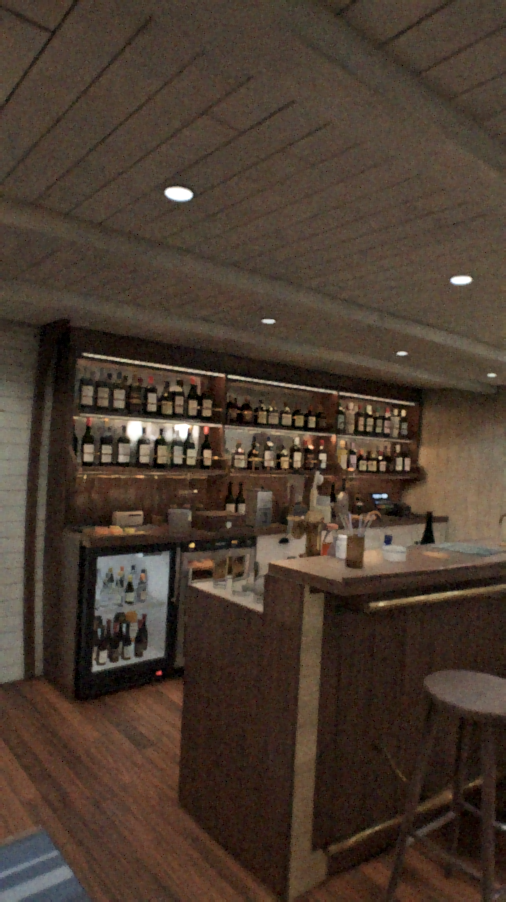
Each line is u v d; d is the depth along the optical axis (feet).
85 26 3.117
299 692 6.137
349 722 6.587
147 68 3.439
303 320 9.792
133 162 4.598
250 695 6.678
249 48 2.892
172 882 6.352
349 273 7.126
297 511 13.735
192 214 5.566
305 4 2.818
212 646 7.285
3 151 4.529
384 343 11.417
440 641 7.417
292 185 4.852
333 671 6.429
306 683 6.197
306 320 9.781
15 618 11.565
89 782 8.133
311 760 6.296
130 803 7.707
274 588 6.421
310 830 6.332
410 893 6.371
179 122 3.995
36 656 11.716
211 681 7.276
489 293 7.663
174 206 5.402
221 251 6.570
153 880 6.367
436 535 17.468
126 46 3.267
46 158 4.606
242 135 4.119
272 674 6.398
